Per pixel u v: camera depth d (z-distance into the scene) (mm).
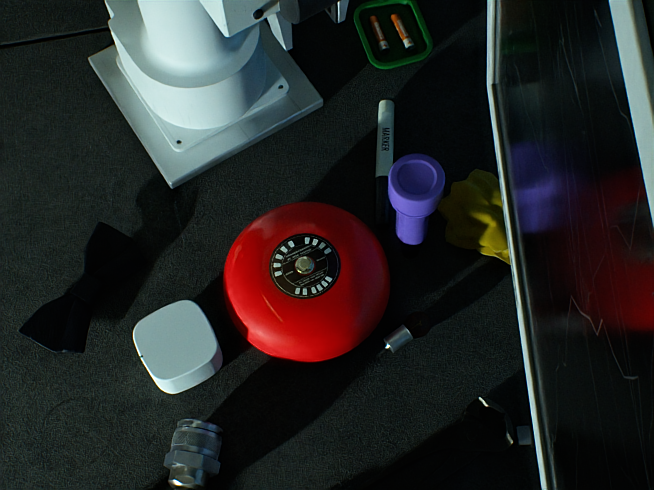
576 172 251
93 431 901
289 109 1017
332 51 1059
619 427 226
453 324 932
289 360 901
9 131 1030
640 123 162
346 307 885
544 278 351
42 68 1060
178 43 917
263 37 1054
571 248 274
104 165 1011
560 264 302
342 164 1004
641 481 206
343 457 885
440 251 962
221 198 992
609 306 222
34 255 973
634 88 164
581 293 264
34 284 960
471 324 932
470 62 1048
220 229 979
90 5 1092
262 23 1061
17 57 1067
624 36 168
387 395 906
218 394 911
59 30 1079
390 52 1053
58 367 926
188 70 947
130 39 965
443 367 916
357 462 883
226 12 537
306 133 1020
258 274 897
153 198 994
